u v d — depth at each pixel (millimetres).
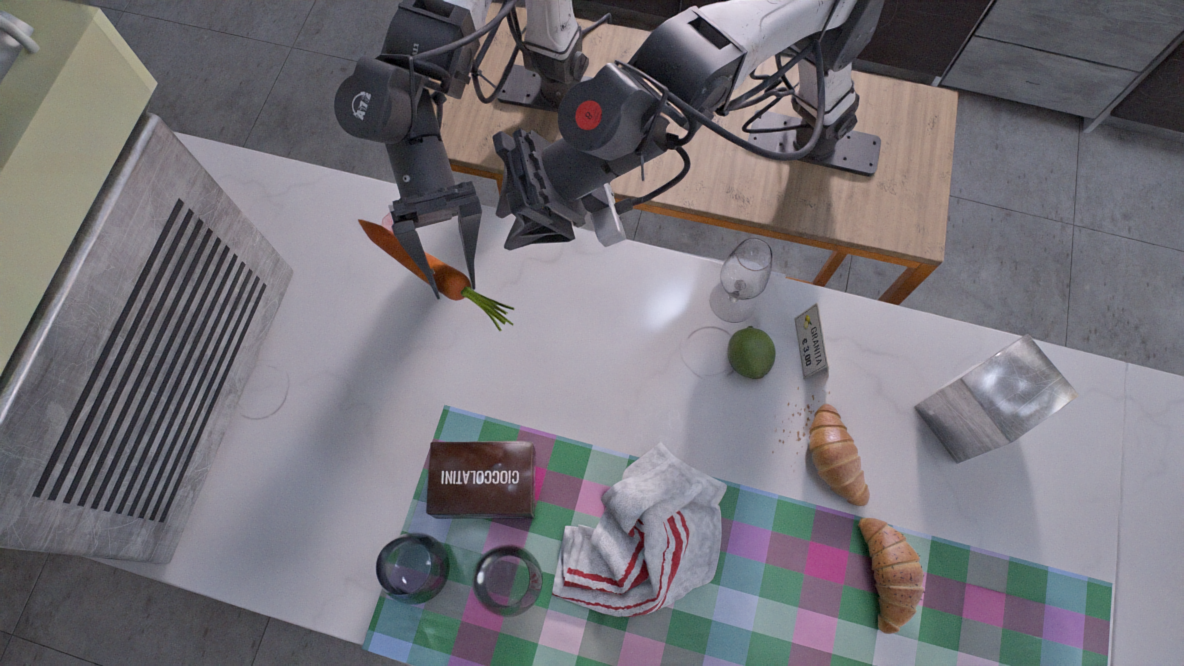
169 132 747
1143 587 950
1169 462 1001
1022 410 883
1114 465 1001
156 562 913
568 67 1084
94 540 788
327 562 974
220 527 989
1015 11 1919
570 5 1015
